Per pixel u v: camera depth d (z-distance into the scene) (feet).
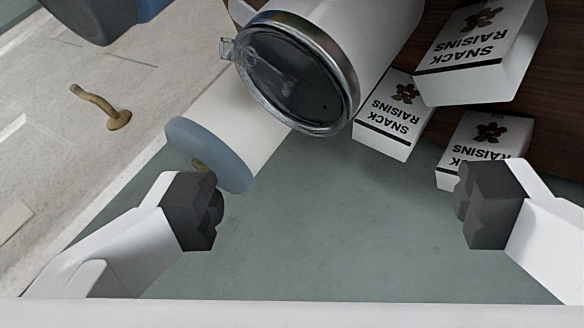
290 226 1.243
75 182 1.717
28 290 0.217
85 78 2.525
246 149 0.922
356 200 1.228
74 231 1.524
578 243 0.215
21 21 3.667
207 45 2.281
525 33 0.616
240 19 0.718
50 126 2.238
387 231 1.123
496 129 0.896
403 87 0.971
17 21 3.984
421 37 0.889
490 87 0.607
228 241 1.282
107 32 0.596
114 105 2.160
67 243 1.515
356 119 0.928
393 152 0.936
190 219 0.285
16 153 2.227
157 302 0.176
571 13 0.661
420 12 0.740
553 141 0.907
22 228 1.691
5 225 1.729
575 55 0.715
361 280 1.052
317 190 1.304
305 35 0.553
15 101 2.643
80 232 1.544
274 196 1.346
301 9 0.574
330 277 1.086
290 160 1.436
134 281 0.275
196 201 0.283
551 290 0.246
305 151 1.442
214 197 0.330
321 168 1.362
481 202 0.252
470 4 0.748
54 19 3.632
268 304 0.168
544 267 0.245
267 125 0.959
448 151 0.909
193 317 0.164
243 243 1.257
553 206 0.231
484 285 0.947
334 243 1.152
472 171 0.273
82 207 1.538
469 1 0.751
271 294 1.109
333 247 1.145
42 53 3.112
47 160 2.067
